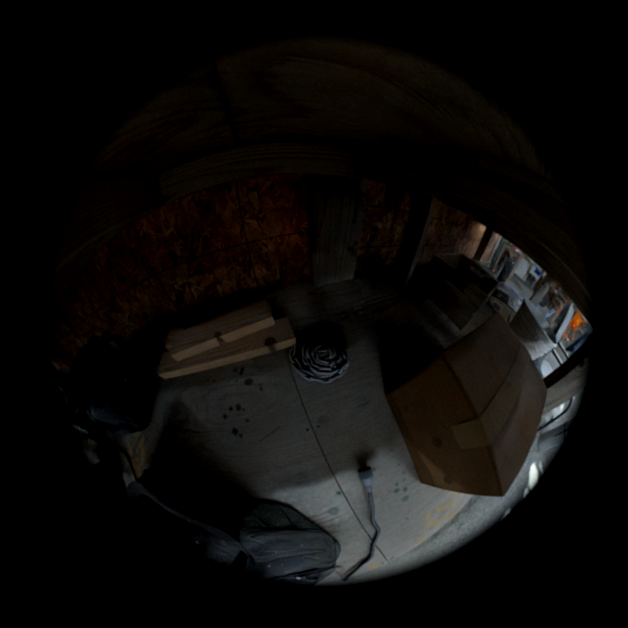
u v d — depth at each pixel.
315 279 0.639
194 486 0.117
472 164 0.086
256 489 0.161
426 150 0.138
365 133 0.161
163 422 0.214
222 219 0.381
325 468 0.216
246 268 0.538
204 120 0.057
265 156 0.241
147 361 0.334
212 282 0.509
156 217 0.253
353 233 0.542
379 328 0.500
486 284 0.527
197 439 0.218
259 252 0.518
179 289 0.453
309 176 0.378
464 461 0.084
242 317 0.424
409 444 0.225
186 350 0.331
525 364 0.114
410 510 0.099
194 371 0.348
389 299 0.608
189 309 0.530
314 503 0.149
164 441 0.174
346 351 0.417
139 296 0.359
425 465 0.160
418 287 0.682
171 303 0.467
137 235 0.240
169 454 0.154
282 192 0.401
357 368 0.399
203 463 0.176
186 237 0.356
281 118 0.110
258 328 0.431
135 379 0.203
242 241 0.463
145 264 0.315
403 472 0.186
